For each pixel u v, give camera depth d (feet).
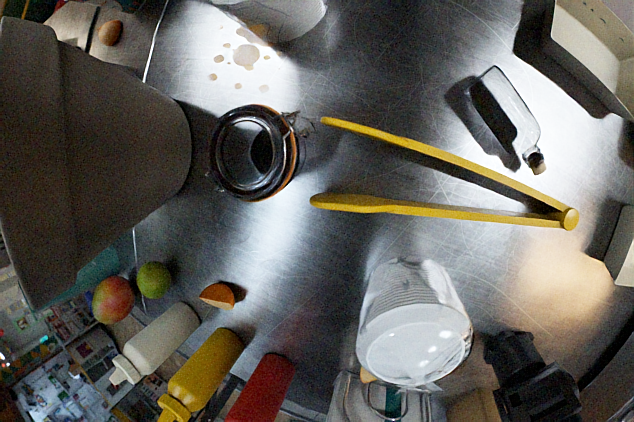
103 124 0.374
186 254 0.970
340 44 0.605
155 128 0.576
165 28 0.728
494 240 0.623
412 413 0.733
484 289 0.666
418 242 0.692
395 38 0.561
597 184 0.462
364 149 0.668
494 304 0.666
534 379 0.405
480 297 0.676
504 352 0.608
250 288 0.910
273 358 0.945
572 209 0.429
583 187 0.486
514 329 0.663
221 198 0.838
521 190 0.483
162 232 0.986
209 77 0.734
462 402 0.792
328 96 0.655
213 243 0.904
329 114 0.668
